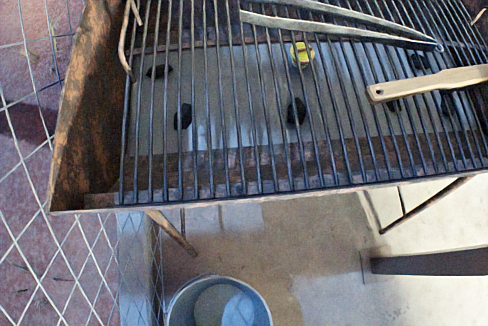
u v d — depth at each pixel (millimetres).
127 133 576
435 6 616
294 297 1005
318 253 1057
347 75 614
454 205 1109
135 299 934
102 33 457
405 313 973
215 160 536
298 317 981
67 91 344
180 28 457
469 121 407
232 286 1006
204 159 539
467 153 500
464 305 968
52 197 296
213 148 558
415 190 1132
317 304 996
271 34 636
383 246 1053
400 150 537
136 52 446
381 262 942
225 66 618
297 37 455
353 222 1093
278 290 1014
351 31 437
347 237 1075
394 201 1118
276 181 375
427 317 963
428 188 1135
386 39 438
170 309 760
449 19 620
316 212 1106
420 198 1121
